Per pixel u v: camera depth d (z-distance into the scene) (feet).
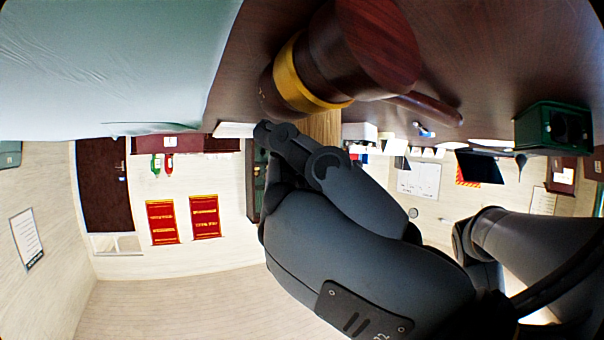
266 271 10.309
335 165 0.271
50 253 2.510
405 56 0.179
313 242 0.222
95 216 5.852
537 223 0.176
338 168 0.268
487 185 8.900
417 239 0.204
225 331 5.586
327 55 0.180
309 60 0.225
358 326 0.184
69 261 3.667
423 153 3.988
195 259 8.982
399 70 0.175
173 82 0.470
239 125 1.500
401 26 0.175
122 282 6.460
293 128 0.338
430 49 0.267
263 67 0.448
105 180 6.149
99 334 2.775
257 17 0.236
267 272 10.214
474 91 0.389
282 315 6.891
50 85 0.171
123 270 6.683
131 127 1.151
